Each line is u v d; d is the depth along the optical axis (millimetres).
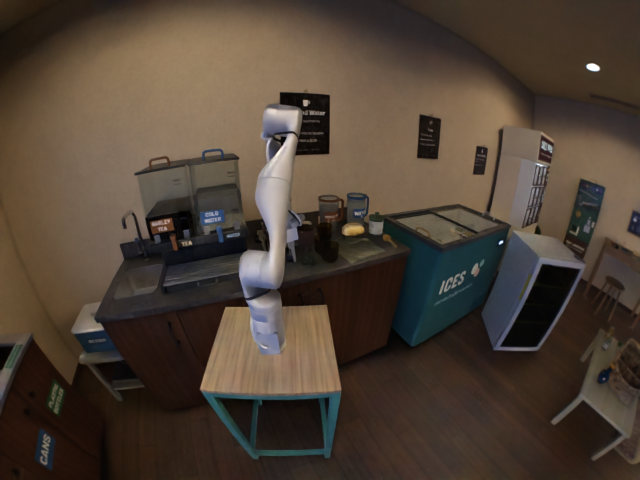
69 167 775
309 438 1010
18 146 541
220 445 919
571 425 646
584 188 1747
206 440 931
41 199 730
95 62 631
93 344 847
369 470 823
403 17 1153
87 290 1032
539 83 1705
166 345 840
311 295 1050
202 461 810
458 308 1626
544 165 1879
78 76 613
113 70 704
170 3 666
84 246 953
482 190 2247
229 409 1139
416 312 1451
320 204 1499
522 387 1076
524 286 1201
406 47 1266
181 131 1002
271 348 657
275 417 1123
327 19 1018
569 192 2085
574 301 1726
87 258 982
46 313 897
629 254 1164
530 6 580
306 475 811
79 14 431
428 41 1299
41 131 607
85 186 859
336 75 1195
